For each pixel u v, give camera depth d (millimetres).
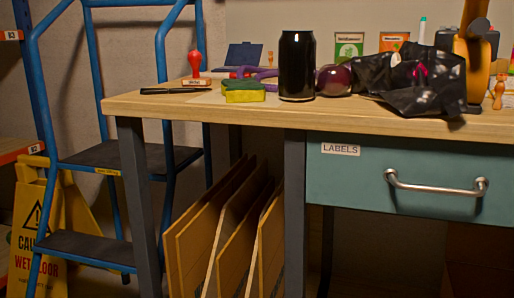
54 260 1214
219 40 1170
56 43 1353
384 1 986
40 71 1000
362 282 1203
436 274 1181
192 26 1183
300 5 1050
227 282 796
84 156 1108
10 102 1500
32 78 1354
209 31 1172
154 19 1214
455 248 998
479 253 981
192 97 642
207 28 1171
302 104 581
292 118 537
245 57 1008
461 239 993
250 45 1018
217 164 1298
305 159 577
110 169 1017
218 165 1298
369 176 549
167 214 948
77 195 1276
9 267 1270
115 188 1338
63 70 1377
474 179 507
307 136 559
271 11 1078
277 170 1238
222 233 845
